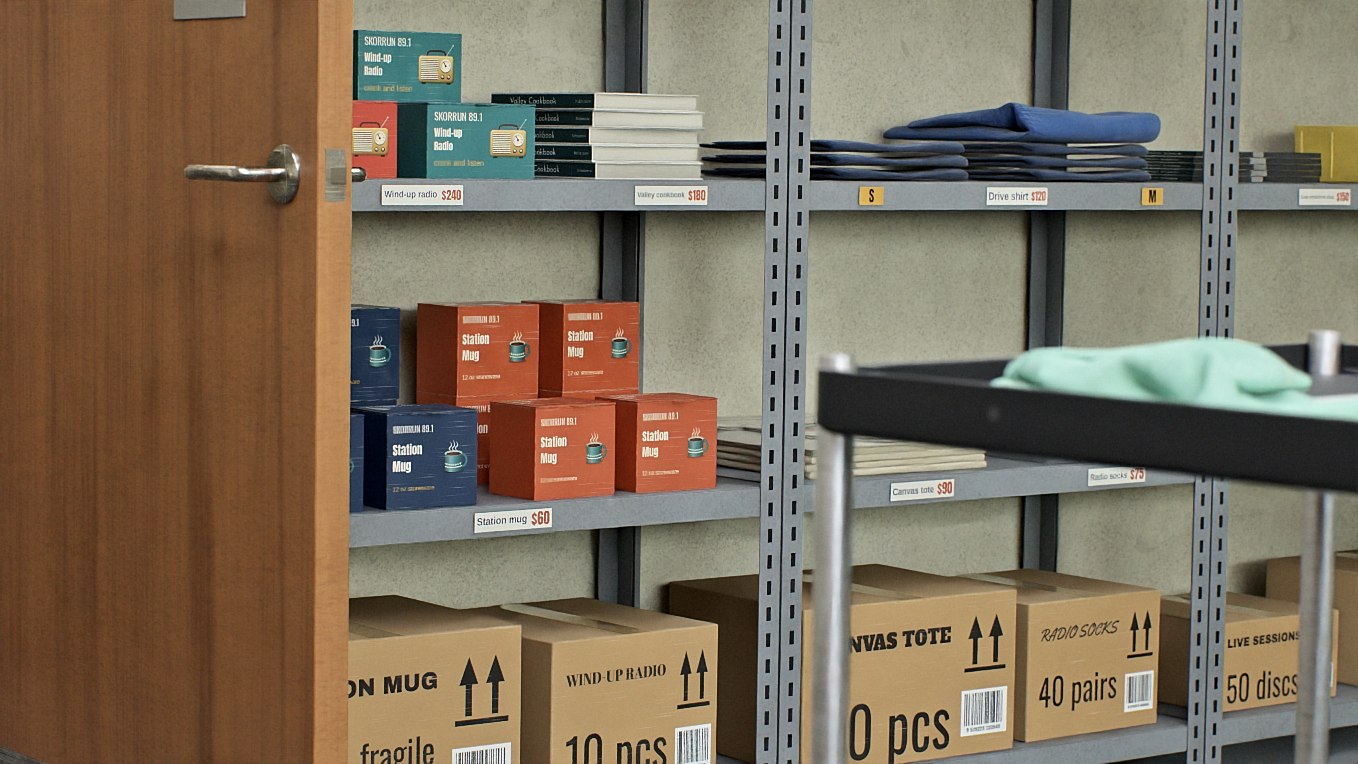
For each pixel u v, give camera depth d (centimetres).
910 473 472.1
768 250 447.8
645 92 481.4
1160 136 553.4
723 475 465.2
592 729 438.5
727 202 443.0
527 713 438.1
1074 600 495.8
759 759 453.6
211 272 362.7
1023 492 482.1
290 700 351.7
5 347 407.2
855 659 466.5
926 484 469.4
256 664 357.5
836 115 507.9
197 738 369.4
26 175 400.5
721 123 493.7
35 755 404.4
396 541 413.5
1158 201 495.0
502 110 421.4
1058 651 494.3
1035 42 533.5
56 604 397.9
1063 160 486.3
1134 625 504.9
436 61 436.5
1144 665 507.0
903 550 523.5
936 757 477.4
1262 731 519.3
